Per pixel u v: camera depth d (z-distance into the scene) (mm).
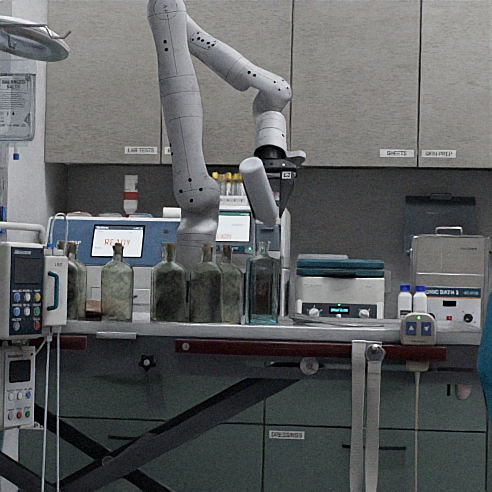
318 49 3862
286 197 2524
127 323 2362
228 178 3759
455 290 3633
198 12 3905
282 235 3644
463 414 3579
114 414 3694
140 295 3717
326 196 4213
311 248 4218
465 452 3578
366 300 3651
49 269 2097
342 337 2316
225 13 3895
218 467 3658
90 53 3943
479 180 4156
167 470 3675
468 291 3629
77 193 4310
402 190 4184
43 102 3942
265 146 2631
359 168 4173
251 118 3885
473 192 4158
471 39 3810
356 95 3849
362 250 4199
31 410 2158
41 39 2806
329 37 3859
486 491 3573
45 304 2090
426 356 2265
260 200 2456
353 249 4202
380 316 3637
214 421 2399
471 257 3630
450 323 2892
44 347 2345
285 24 3874
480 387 3574
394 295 4186
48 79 3958
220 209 3668
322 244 4214
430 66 3824
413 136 3829
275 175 2573
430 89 3823
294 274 4224
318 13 3863
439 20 3821
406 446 3597
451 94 3816
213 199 2671
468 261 3631
